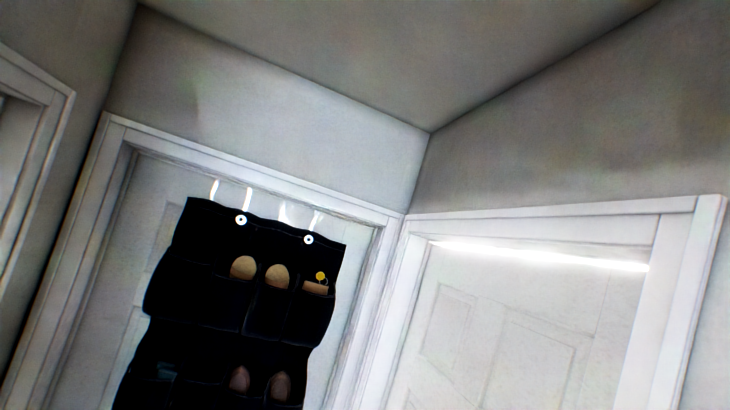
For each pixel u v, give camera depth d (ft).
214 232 3.713
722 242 1.207
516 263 2.560
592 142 1.858
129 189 3.471
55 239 3.068
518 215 2.168
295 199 3.859
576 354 1.927
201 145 3.375
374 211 4.005
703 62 1.451
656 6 1.745
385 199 4.076
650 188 1.492
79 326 3.388
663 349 1.227
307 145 3.754
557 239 1.852
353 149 3.923
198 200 3.649
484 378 2.529
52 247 3.063
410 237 3.883
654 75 1.637
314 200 3.775
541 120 2.313
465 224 2.773
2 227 2.429
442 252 3.669
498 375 2.404
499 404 2.318
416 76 3.034
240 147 3.538
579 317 1.948
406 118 3.981
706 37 1.472
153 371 3.395
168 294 3.355
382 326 3.836
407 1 2.196
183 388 3.406
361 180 3.970
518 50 2.341
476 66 2.647
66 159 2.877
